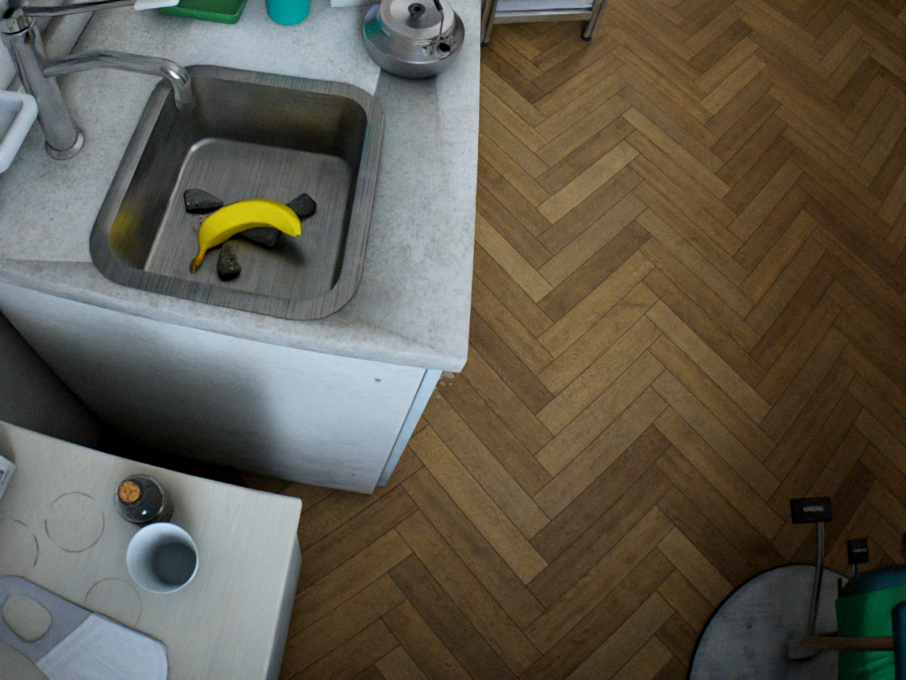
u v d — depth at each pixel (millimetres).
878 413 1345
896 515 1148
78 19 1041
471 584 1183
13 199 836
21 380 987
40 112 824
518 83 2207
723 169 1941
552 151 2007
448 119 938
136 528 596
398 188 857
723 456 1333
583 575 1177
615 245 1771
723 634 1026
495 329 1611
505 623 1118
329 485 1322
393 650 1090
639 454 1361
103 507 609
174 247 937
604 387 1487
